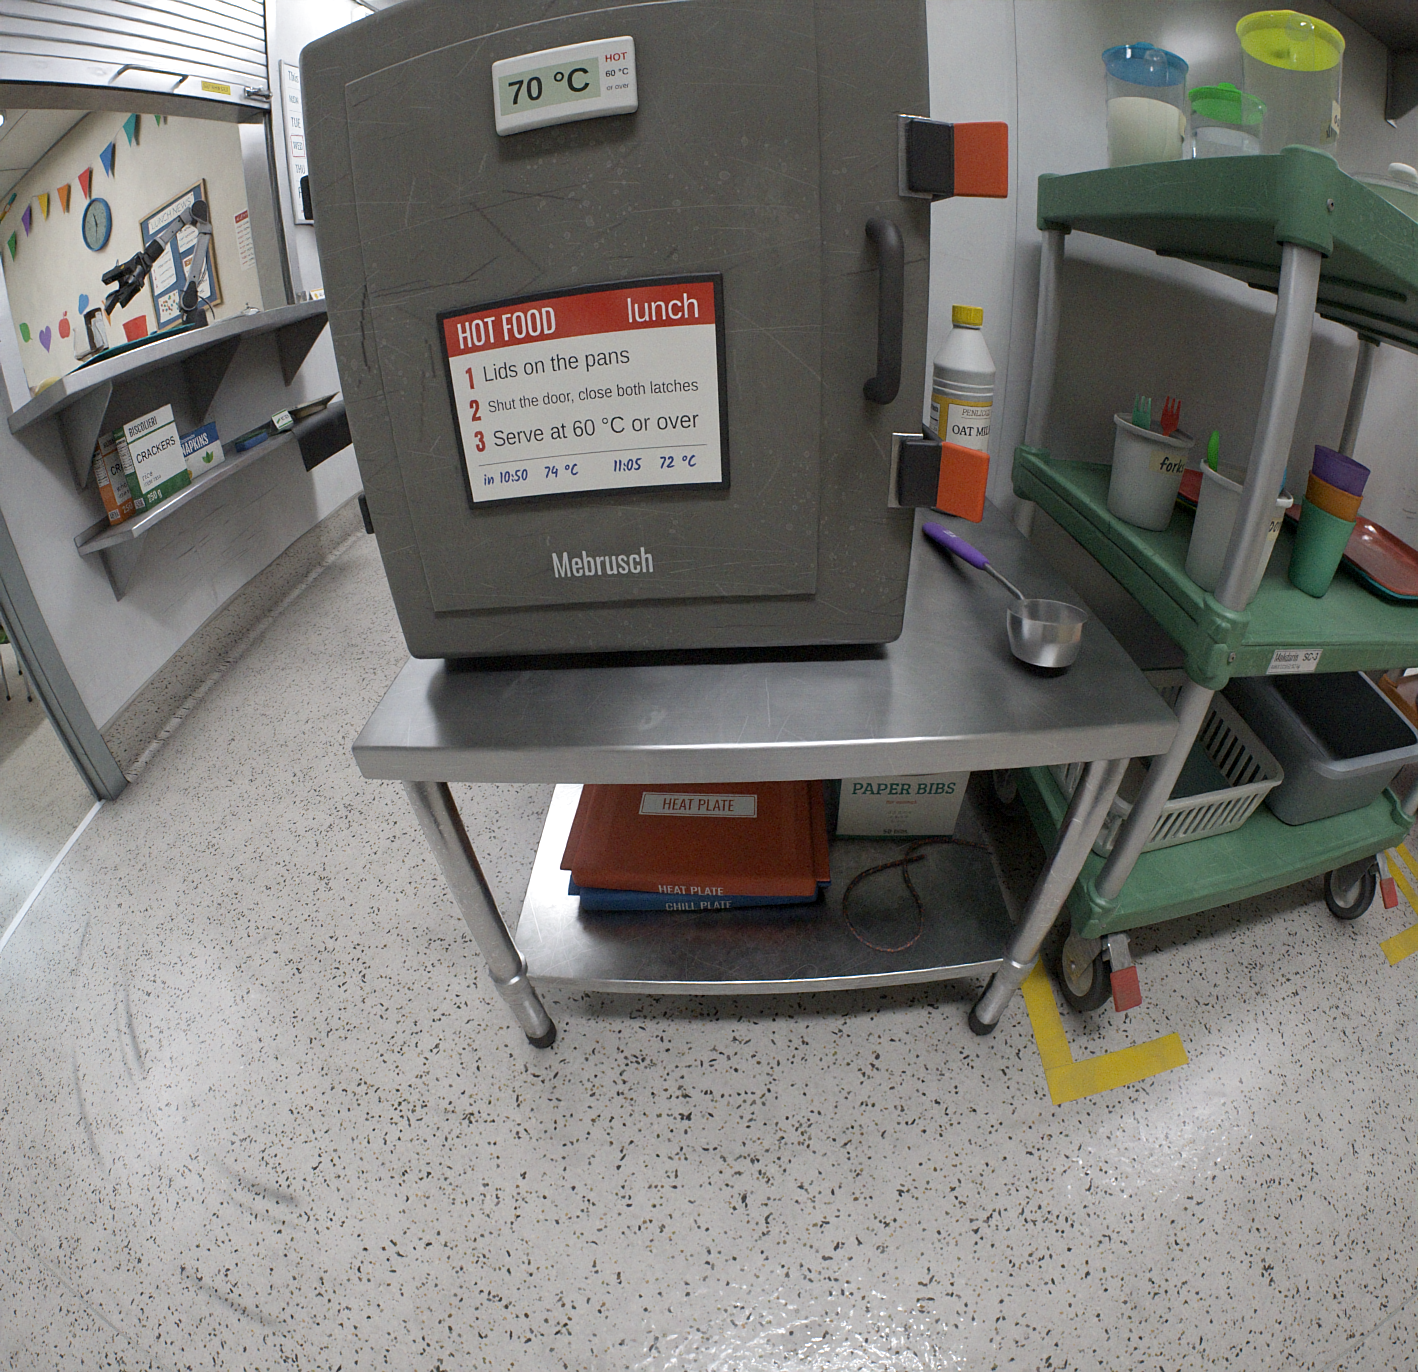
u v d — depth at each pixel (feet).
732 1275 1.598
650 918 2.275
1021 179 1.984
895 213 0.975
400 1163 1.875
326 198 0.935
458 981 2.593
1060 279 1.976
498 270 1.046
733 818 2.399
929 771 1.350
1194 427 2.470
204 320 4.414
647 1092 2.188
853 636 1.486
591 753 1.349
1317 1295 0.873
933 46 1.710
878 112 0.868
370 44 0.760
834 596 1.430
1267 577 1.567
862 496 1.297
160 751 4.023
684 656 1.614
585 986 2.092
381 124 0.857
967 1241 1.578
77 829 3.215
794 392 1.176
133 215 6.056
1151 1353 1.030
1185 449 1.666
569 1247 1.680
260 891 2.949
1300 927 2.188
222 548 5.006
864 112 0.871
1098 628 1.621
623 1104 2.147
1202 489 1.438
